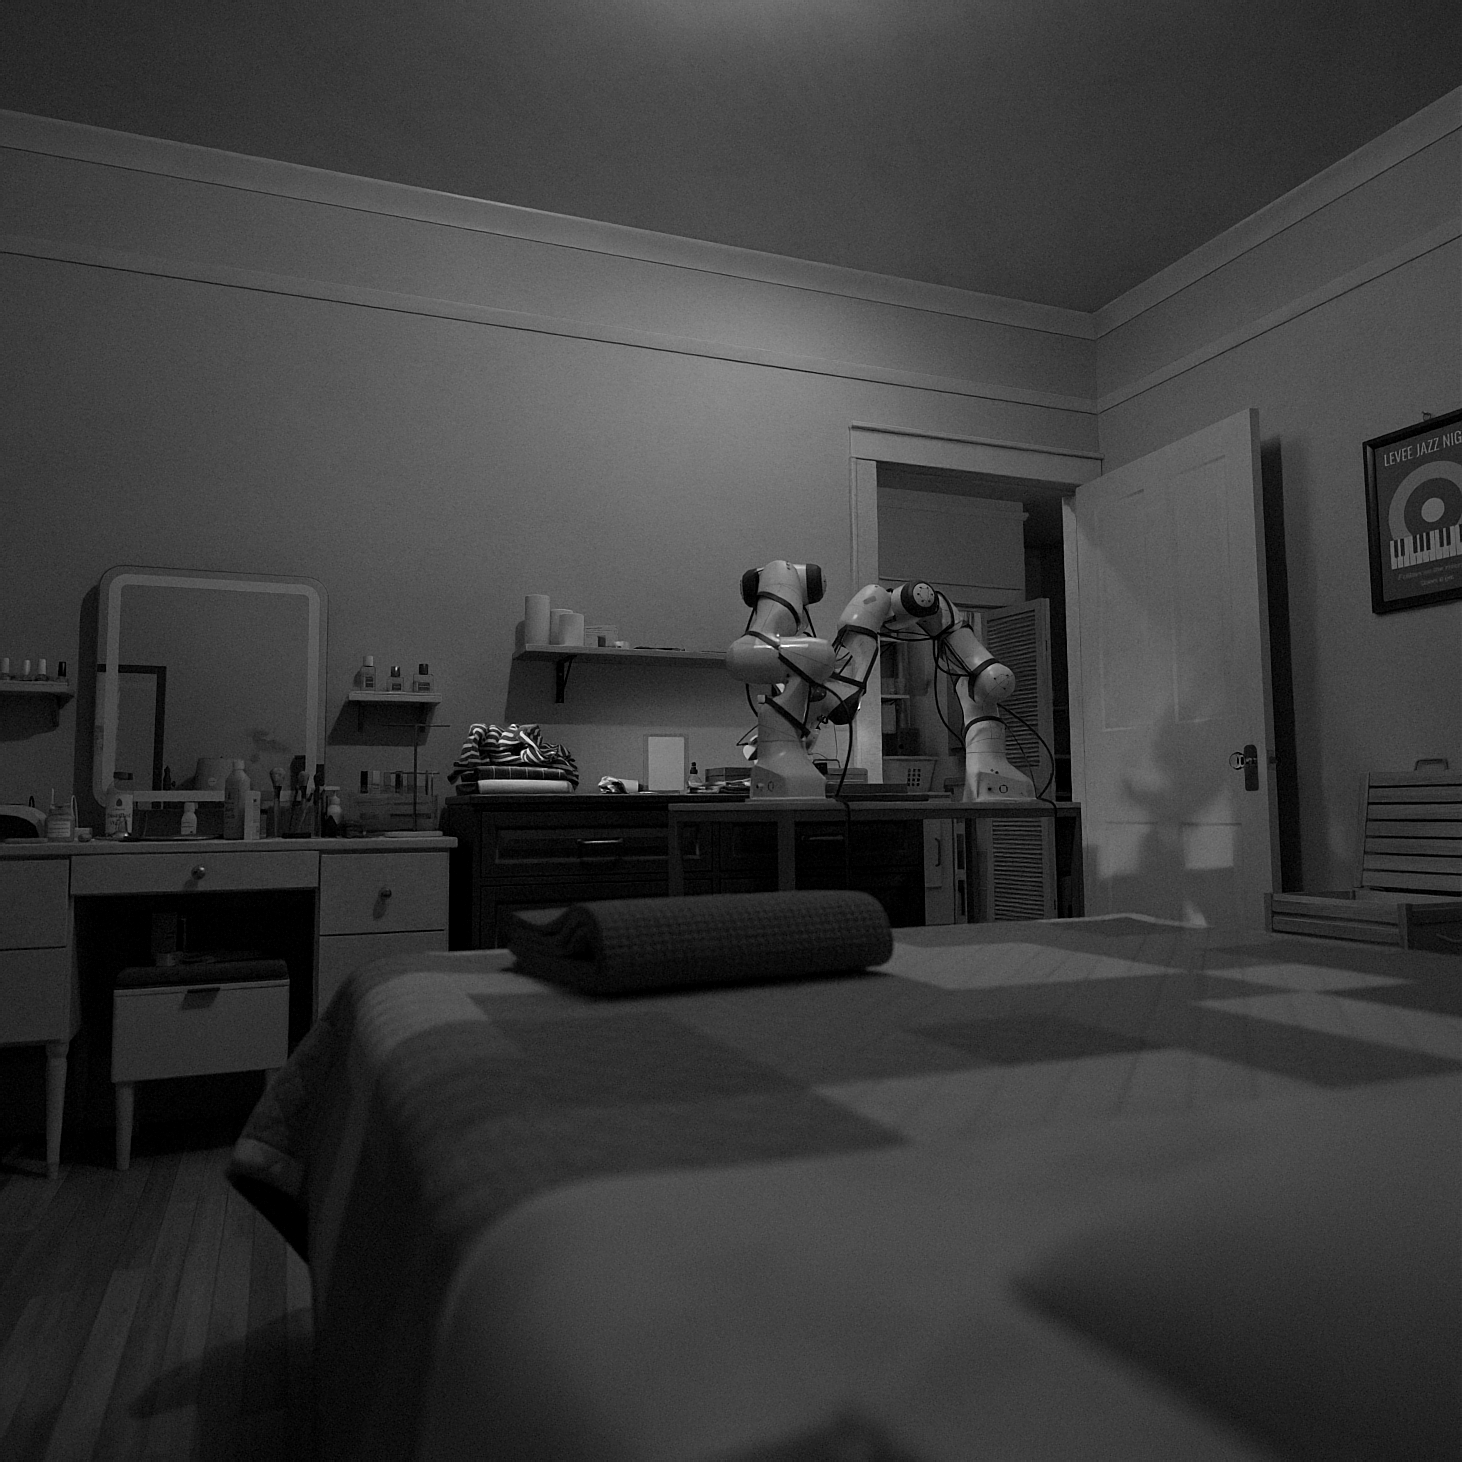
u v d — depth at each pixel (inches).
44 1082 114.63
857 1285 19.81
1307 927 115.80
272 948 119.98
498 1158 28.94
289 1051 123.27
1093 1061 39.21
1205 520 142.46
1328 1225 11.49
